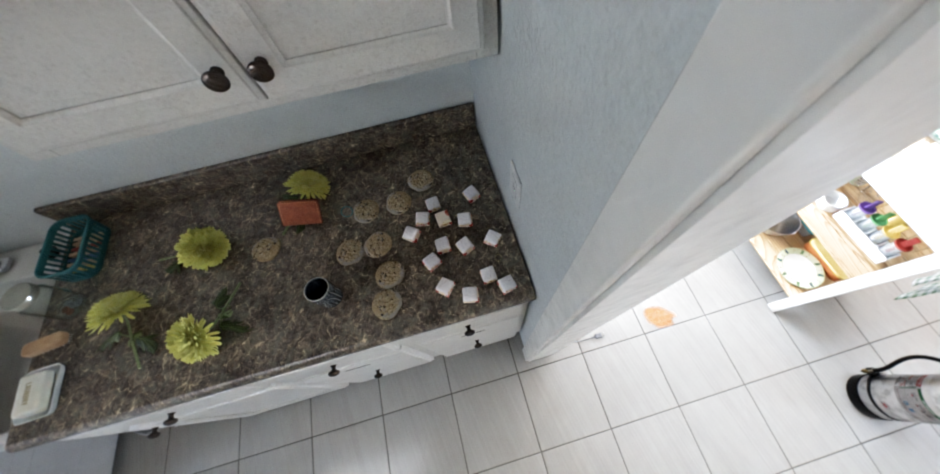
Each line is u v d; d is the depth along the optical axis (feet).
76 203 3.179
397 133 3.517
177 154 3.083
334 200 3.415
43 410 2.621
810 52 0.386
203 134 2.975
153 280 3.123
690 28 0.595
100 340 2.900
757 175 0.555
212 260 3.035
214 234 3.083
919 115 0.516
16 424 2.586
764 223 0.911
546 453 4.868
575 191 1.356
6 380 3.922
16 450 2.590
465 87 3.310
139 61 1.417
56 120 1.510
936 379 4.047
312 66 1.614
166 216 3.427
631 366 5.317
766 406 4.993
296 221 3.222
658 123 0.677
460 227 3.213
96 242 3.209
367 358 3.327
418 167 3.546
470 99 3.463
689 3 0.583
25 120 1.486
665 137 0.668
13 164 2.741
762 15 0.426
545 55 1.279
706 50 0.521
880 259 4.248
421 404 5.223
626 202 0.888
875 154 0.632
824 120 0.438
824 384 5.083
